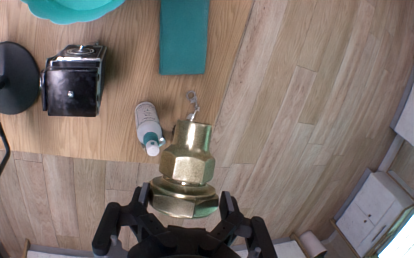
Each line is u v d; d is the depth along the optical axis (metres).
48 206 1.448
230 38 0.457
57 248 1.676
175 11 0.390
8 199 1.329
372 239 2.005
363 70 1.583
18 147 0.443
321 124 1.727
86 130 0.473
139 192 0.233
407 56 1.670
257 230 0.194
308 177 2.016
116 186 1.508
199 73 0.473
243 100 1.434
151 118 0.418
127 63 0.431
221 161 1.628
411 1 1.363
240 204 1.925
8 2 0.299
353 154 2.083
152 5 0.389
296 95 1.522
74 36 0.377
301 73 1.446
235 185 1.787
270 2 1.166
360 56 1.508
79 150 0.491
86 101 0.302
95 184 1.458
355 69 1.555
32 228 1.512
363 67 1.568
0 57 0.331
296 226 2.442
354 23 1.354
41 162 1.276
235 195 1.847
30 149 0.454
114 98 0.457
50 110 0.292
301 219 2.390
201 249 0.159
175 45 0.421
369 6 1.307
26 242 1.520
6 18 0.313
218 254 0.164
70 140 0.473
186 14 0.398
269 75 1.394
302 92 1.523
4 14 0.307
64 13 0.309
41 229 1.538
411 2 1.368
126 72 0.439
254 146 1.641
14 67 0.350
